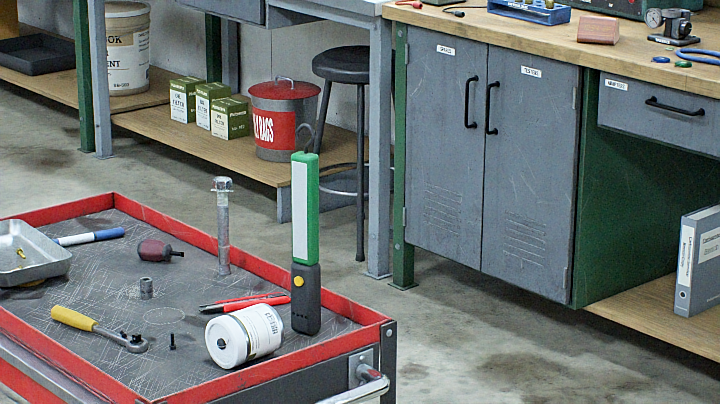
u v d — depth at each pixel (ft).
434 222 14.678
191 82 19.316
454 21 13.739
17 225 8.594
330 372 7.127
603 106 12.657
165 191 18.389
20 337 7.331
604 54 12.453
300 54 19.741
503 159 13.736
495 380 13.334
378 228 15.479
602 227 13.494
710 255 13.374
